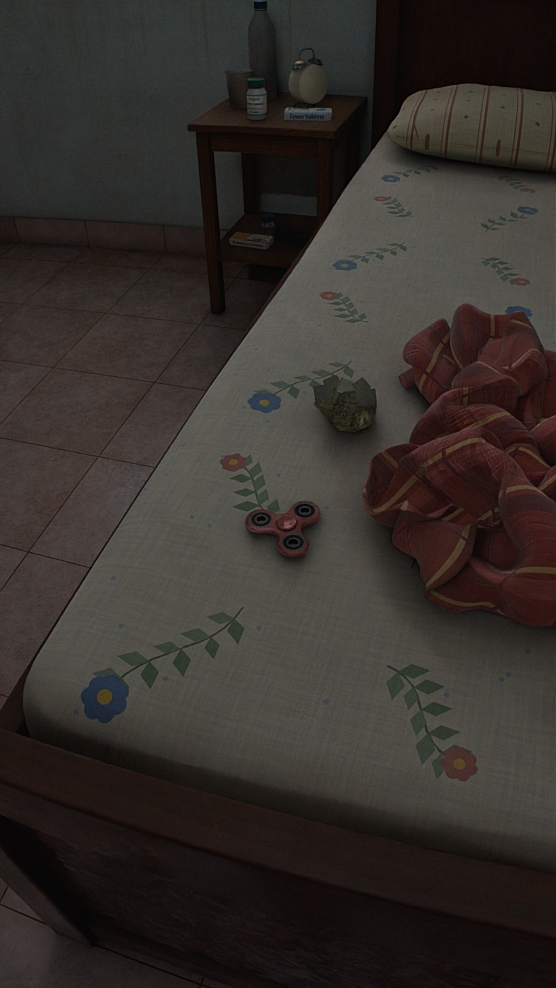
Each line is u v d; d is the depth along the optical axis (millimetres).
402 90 1798
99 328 2048
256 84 1640
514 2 1569
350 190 1421
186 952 796
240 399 870
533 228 1254
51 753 513
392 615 630
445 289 1089
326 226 1304
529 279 1112
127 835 481
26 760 510
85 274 2321
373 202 1354
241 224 2109
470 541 627
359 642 611
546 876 414
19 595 1329
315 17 1776
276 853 445
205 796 480
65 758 510
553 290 1080
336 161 2037
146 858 507
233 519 724
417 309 1043
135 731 563
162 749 554
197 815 470
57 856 657
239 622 628
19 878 689
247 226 2096
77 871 674
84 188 2346
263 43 1746
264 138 1692
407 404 857
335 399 798
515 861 485
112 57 2008
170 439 1656
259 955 687
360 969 609
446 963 522
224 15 1838
